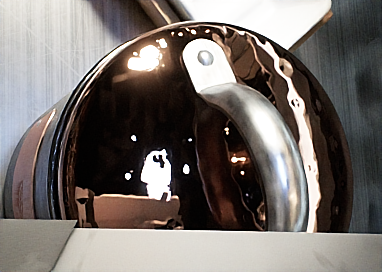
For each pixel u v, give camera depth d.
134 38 0.199
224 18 0.334
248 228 0.182
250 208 0.183
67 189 0.167
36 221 0.071
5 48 0.300
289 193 0.159
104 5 0.328
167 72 0.182
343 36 0.407
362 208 0.390
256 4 0.347
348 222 0.209
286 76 0.204
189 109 0.181
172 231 0.071
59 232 0.067
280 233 0.073
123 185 0.169
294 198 0.160
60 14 0.316
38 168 0.207
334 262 0.063
